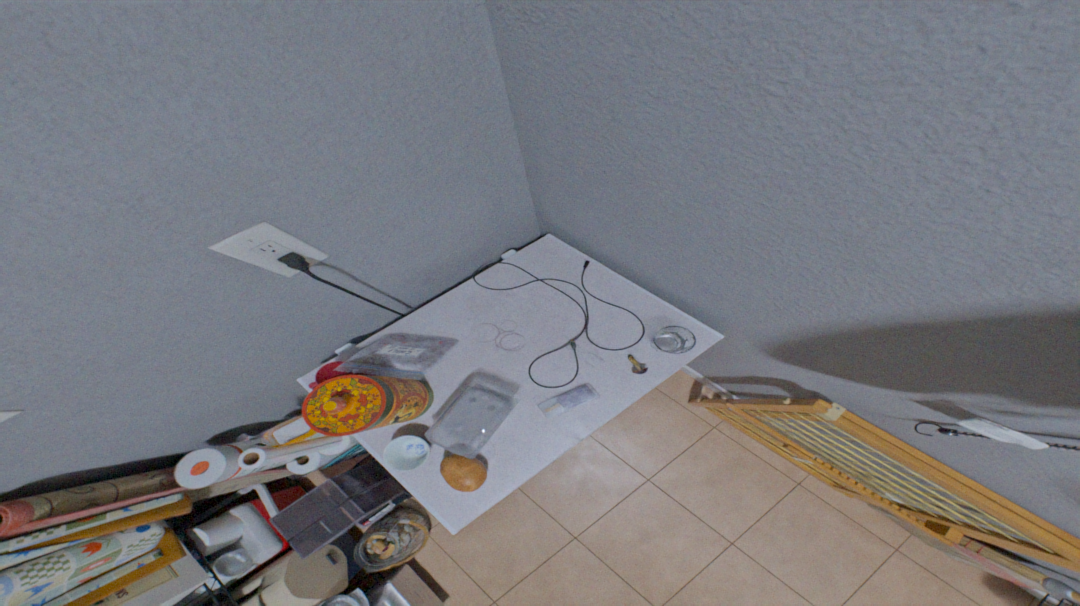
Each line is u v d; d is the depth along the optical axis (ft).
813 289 1.571
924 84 0.755
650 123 1.325
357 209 1.800
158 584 2.407
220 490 3.115
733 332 2.539
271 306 2.039
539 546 3.830
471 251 2.875
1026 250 0.909
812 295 1.612
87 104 0.946
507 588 3.689
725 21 0.884
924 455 2.162
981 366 1.348
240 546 3.121
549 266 2.821
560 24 1.194
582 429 2.293
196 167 1.221
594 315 2.625
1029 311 1.044
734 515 3.861
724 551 3.730
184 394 2.262
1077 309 0.956
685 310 2.749
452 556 3.831
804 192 1.169
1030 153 0.745
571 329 2.587
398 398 1.947
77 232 1.179
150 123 1.054
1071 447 1.355
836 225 1.203
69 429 1.929
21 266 1.168
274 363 2.572
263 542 3.125
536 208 2.844
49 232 1.135
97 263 1.297
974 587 3.507
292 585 2.879
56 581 1.985
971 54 0.676
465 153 1.909
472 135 1.830
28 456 1.921
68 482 2.335
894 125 0.852
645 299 2.659
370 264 2.246
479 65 1.518
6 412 1.594
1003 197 0.841
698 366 3.983
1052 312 1.004
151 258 1.398
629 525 3.870
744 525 3.818
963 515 2.849
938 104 0.769
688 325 2.555
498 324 2.632
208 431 2.858
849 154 0.976
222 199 1.364
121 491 2.315
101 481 2.559
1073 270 0.882
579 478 4.088
